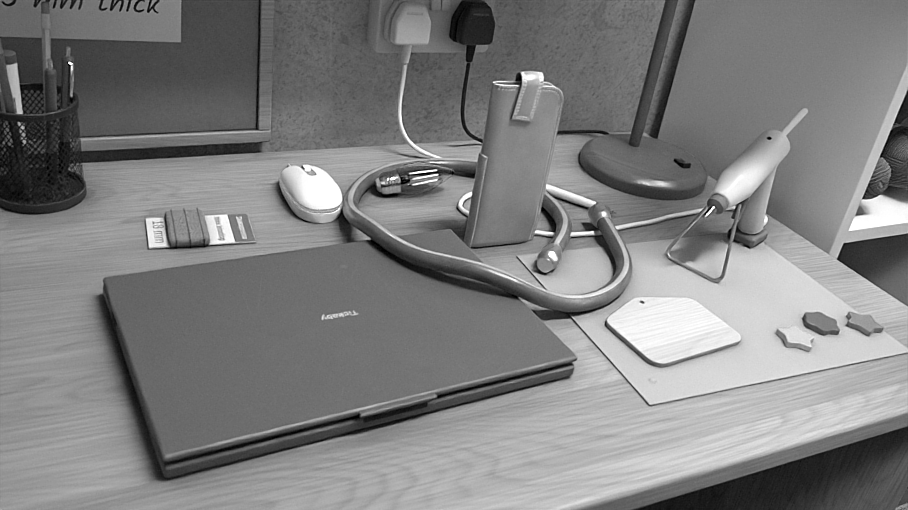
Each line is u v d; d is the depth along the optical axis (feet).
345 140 3.422
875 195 3.306
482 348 2.179
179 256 2.485
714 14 3.635
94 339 2.106
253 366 1.992
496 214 2.725
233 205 2.797
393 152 3.349
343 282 2.358
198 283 2.256
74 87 2.821
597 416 2.117
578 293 2.605
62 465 1.744
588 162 3.423
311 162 3.165
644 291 2.671
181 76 2.956
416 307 2.300
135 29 2.811
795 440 2.145
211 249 2.543
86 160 3.009
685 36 3.807
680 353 2.370
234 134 3.135
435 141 3.613
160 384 1.894
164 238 2.545
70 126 2.610
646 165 3.395
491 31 3.223
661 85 4.010
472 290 2.414
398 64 3.354
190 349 2.014
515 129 2.586
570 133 3.787
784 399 2.287
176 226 2.569
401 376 2.036
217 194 2.847
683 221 3.168
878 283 4.314
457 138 3.655
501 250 2.783
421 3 3.073
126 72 2.869
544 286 2.614
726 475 2.061
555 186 3.282
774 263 2.962
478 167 2.626
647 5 3.739
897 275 4.214
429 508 1.780
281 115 3.247
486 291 2.420
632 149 3.522
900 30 2.883
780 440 2.134
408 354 2.114
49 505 1.653
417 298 2.339
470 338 2.210
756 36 3.443
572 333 2.421
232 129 3.137
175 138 3.045
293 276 2.349
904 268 4.176
